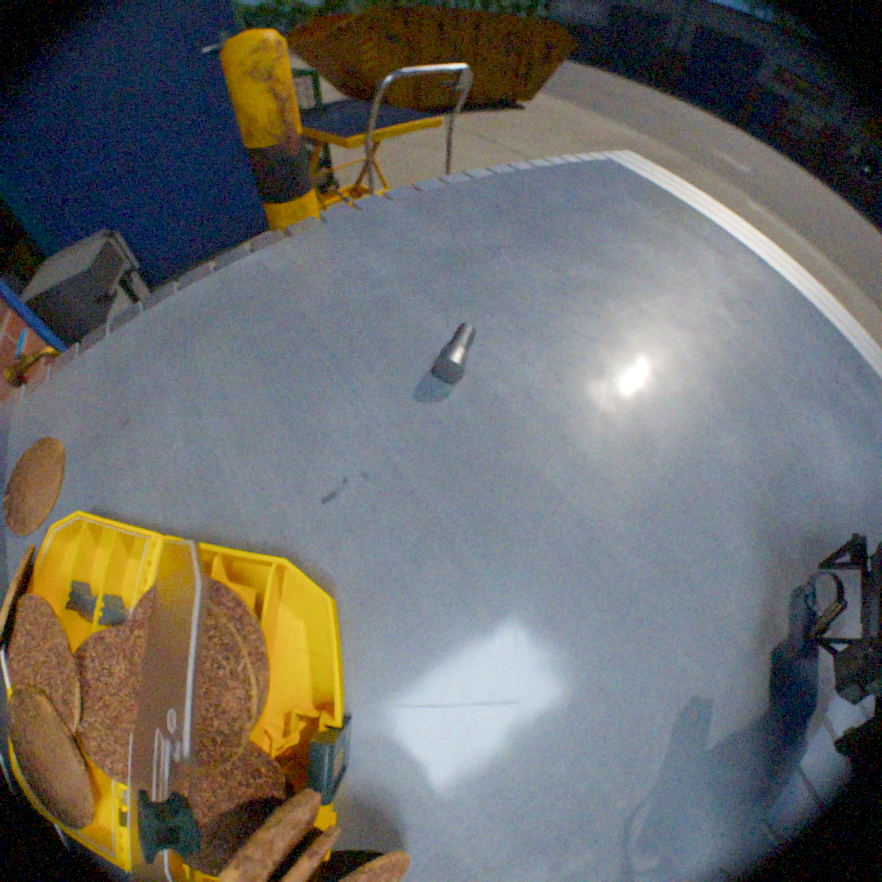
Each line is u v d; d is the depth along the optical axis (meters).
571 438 0.302
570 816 0.154
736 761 0.156
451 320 0.368
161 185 1.176
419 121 1.036
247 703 0.152
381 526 0.263
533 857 0.139
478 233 0.458
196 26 0.720
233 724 0.145
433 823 0.156
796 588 0.224
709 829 0.128
